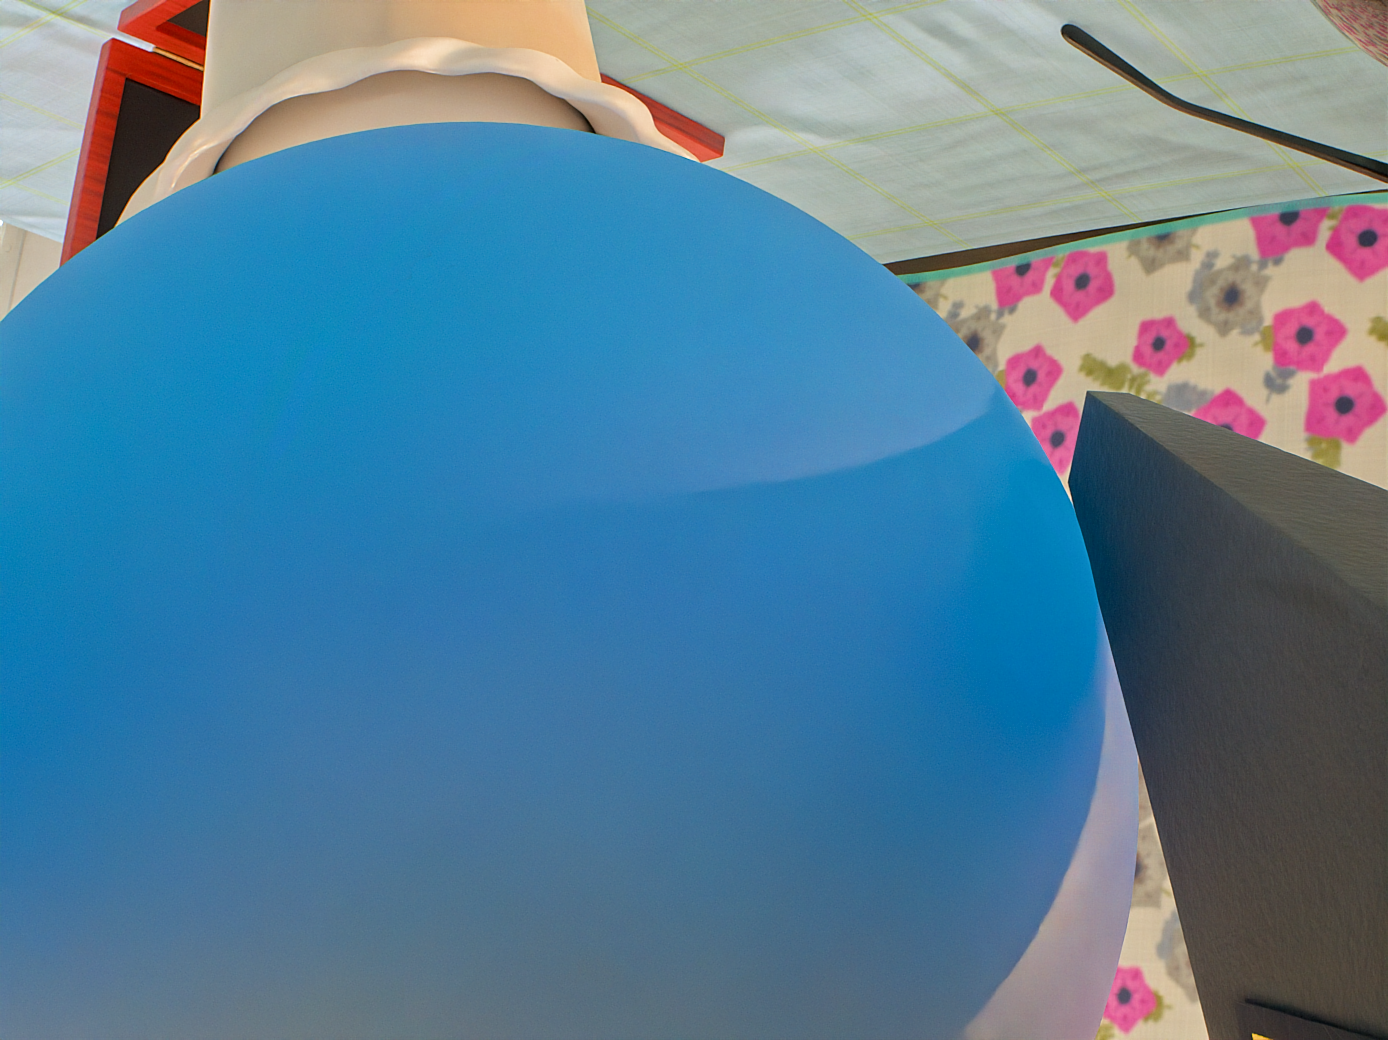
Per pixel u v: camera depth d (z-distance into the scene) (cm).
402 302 8.5
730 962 8.3
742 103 65.6
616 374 8.6
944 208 74.1
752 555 8.5
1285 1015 8.3
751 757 8.4
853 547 8.9
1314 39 58.0
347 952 7.8
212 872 7.8
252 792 7.7
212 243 8.9
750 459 8.7
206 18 58.3
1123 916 10.9
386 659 7.8
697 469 8.5
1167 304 73.4
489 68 12.6
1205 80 61.6
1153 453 9.8
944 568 9.2
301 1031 7.9
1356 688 7.7
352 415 8.1
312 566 7.9
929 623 9.1
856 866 8.7
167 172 12.4
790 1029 8.6
